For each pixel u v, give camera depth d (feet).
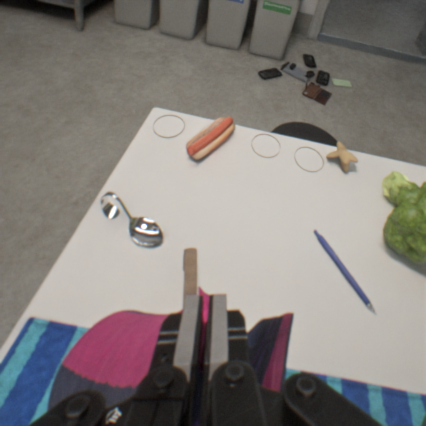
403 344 1.506
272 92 6.850
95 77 6.071
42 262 3.426
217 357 0.297
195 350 0.305
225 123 2.318
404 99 7.743
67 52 6.532
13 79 5.584
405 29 11.932
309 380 0.267
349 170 2.351
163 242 1.663
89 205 4.034
